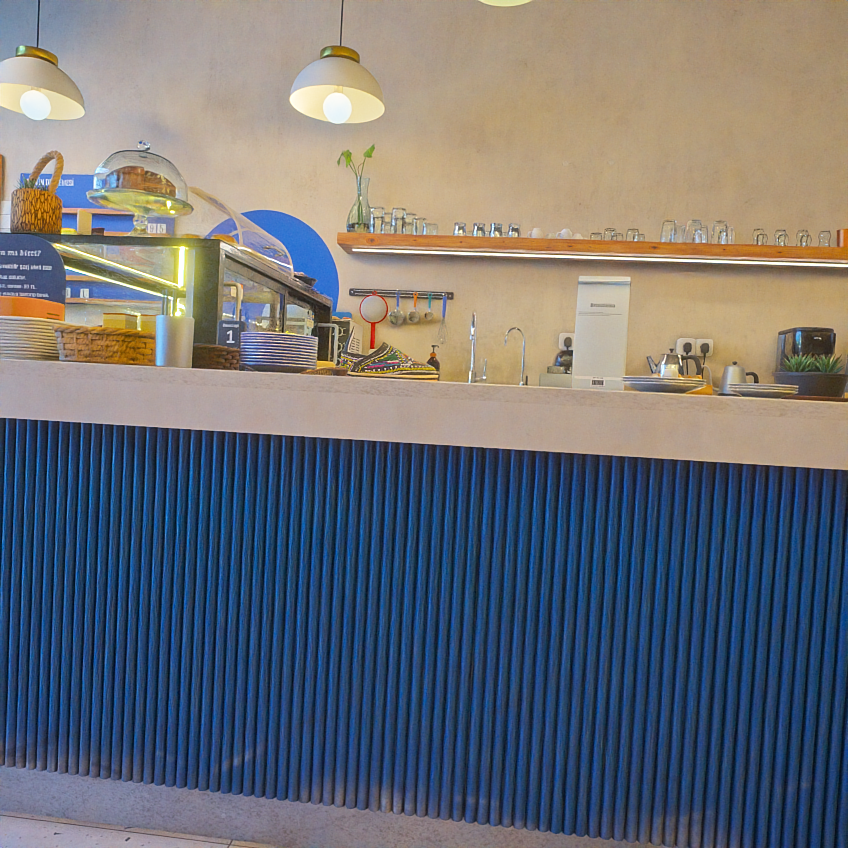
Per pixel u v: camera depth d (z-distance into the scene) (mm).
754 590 1242
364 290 3688
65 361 1370
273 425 1289
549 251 3376
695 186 3504
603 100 3541
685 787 1265
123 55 3814
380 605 1321
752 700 1253
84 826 1401
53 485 1387
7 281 1834
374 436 1269
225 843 1373
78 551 1382
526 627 1292
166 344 1328
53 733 1400
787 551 1238
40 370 1337
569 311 3590
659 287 3537
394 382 1262
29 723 1404
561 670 1287
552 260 3591
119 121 3828
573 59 3552
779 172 3458
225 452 1344
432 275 3663
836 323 3449
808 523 1230
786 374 1445
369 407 1268
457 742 1311
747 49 3458
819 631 1232
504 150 3603
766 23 3445
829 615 1230
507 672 1299
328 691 1338
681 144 3506
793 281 3466
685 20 3486
